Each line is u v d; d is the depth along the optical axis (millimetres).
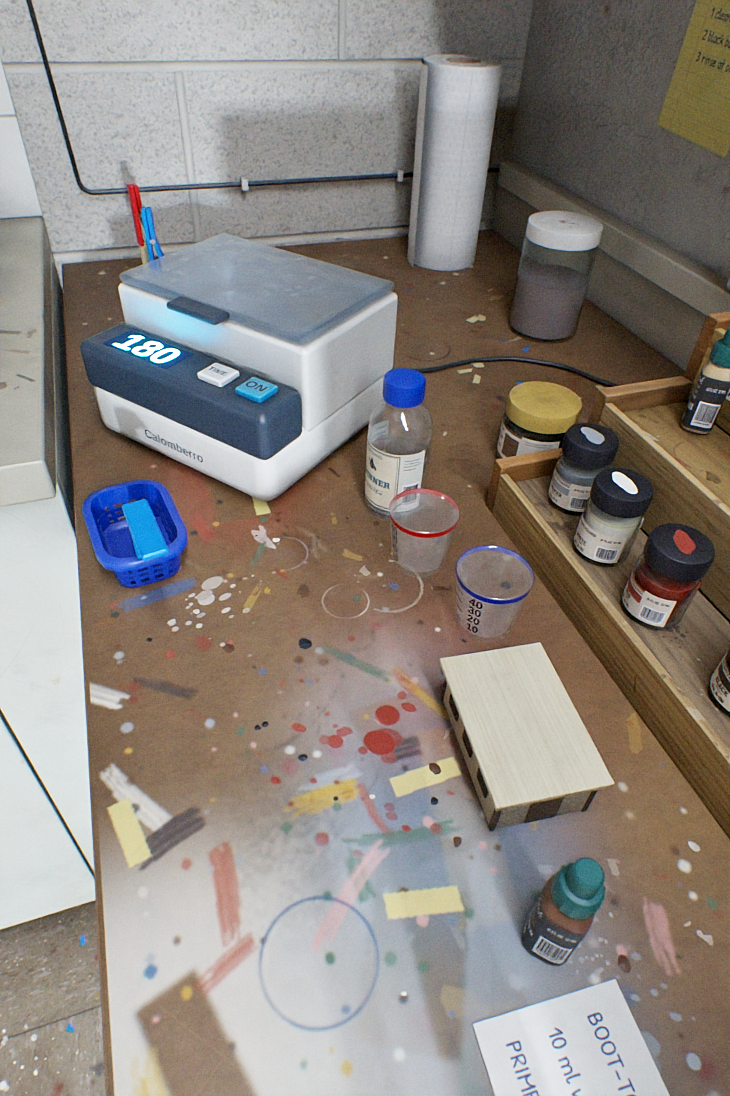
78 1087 908
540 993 307
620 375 732
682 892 342
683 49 677
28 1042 941
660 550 395
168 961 311
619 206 806
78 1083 911
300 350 492
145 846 349
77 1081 912
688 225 715
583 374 722
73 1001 978
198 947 316
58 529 553
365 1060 287
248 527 531
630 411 524
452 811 368
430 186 867
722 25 631
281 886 337
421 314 826
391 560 510
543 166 928
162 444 564
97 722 400
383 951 317
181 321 542
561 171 894
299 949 317
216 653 440
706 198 687
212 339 534
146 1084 279
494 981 310
